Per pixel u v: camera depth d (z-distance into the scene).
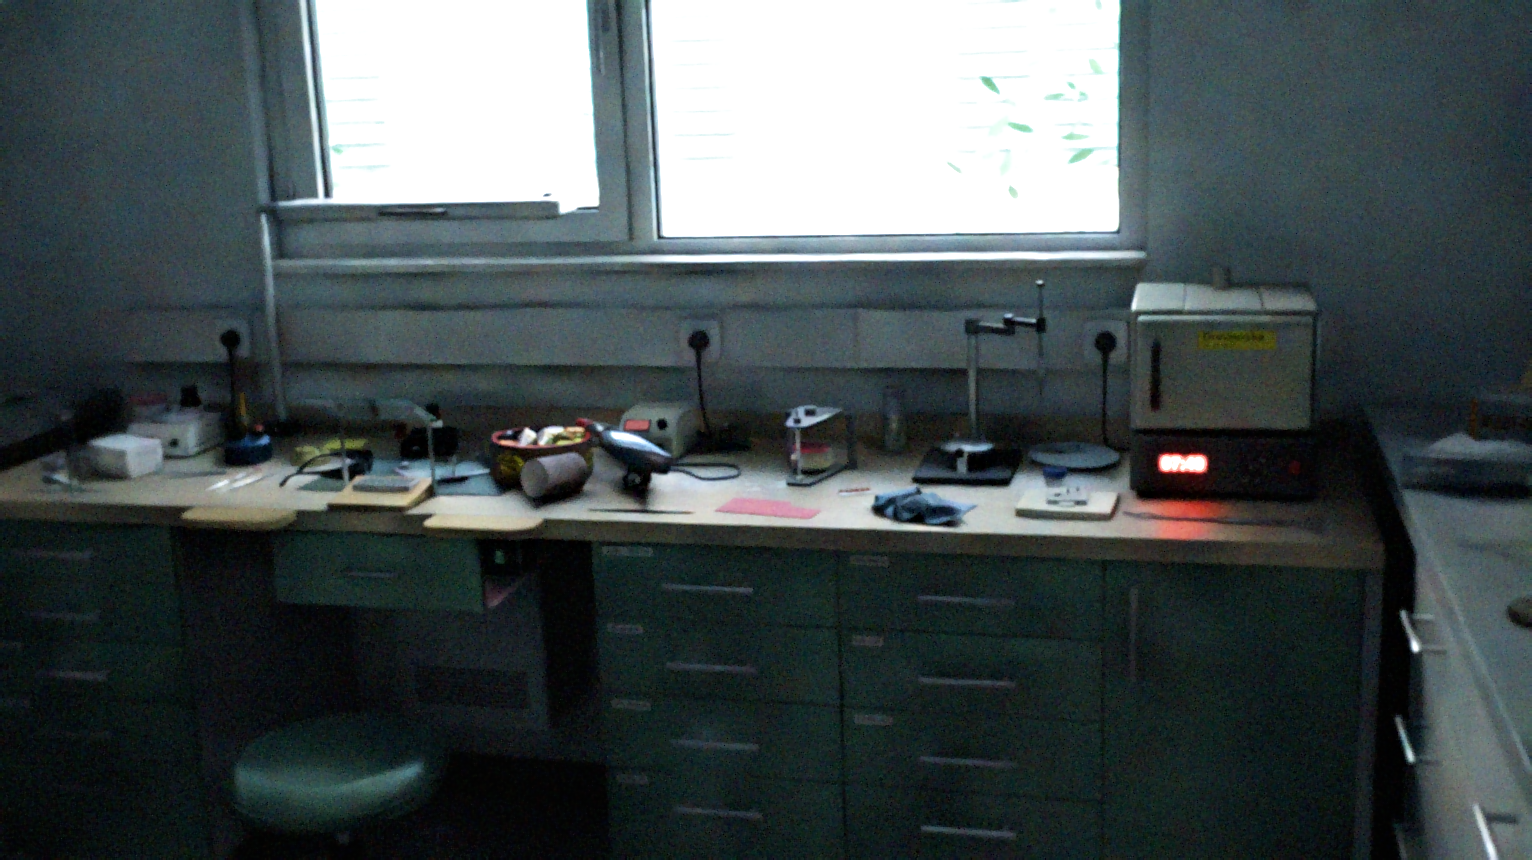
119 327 3.590
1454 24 2.802
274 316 3.399
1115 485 2.797
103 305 3.588
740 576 2.701
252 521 2.806
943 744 2.677
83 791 3.087
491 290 3.352
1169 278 3.013
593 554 2.759
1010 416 3.123
